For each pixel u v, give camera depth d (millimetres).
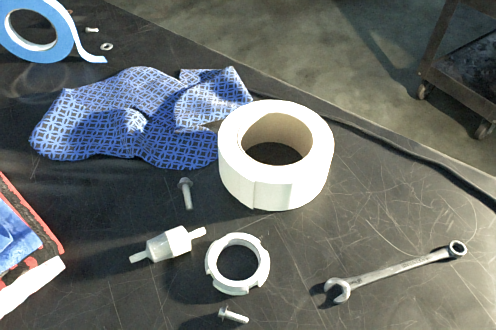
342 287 361
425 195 435
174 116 492
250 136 462
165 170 451
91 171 449
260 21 2237
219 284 356
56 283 363
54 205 418
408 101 1814
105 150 461
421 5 2384
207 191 433
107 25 645
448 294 363
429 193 437
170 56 593
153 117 503
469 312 353
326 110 521
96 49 601
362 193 435
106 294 358
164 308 350
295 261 382
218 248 379
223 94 531
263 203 410
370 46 2095
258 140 476
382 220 413
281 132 468
